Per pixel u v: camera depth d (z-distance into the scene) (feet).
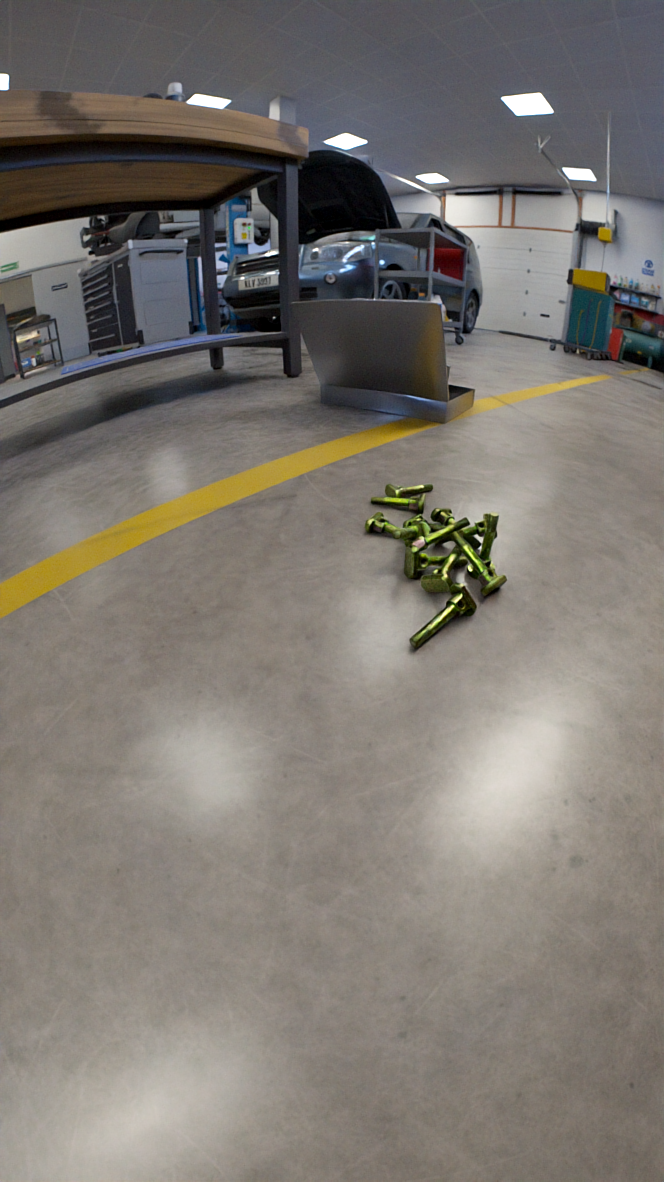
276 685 0.908
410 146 14.764
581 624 1.060
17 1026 0.213
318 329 2.480
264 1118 0.193
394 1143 0.165
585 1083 0.194
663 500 1.827
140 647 0.985
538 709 0.838
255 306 10.101
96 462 2.193
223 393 3.634
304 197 9.444
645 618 1.069
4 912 0.376
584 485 1.895
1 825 0.524
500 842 0.598
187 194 3.231
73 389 5.626
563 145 10.814
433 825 0.638
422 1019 0.342
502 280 24.239
